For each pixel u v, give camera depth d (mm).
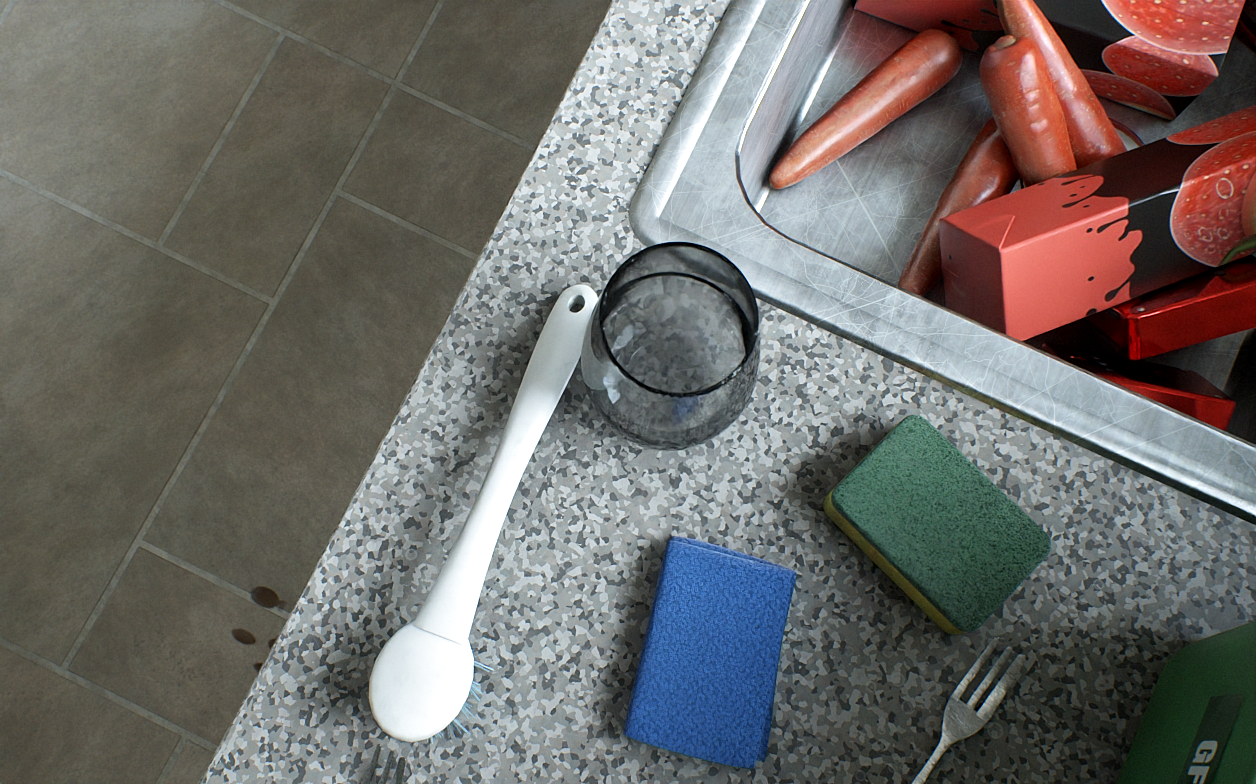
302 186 1702
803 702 665
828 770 657
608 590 677
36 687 1554
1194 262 830
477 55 1746
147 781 1529
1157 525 687
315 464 1616
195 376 1642
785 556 682
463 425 698
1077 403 699
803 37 799
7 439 1622
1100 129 870
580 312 699
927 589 646
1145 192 803
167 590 1580
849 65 934
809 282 715
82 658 1561
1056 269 797
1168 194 802
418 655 631
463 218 1692
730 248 719
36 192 1699
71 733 1541
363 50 1747
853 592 678
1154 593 678
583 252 721
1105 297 818
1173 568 681
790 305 710
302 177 1705
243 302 1665
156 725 1543
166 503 1604
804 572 680
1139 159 846
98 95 1730
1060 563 682
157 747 1538
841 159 917
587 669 668
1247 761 521
